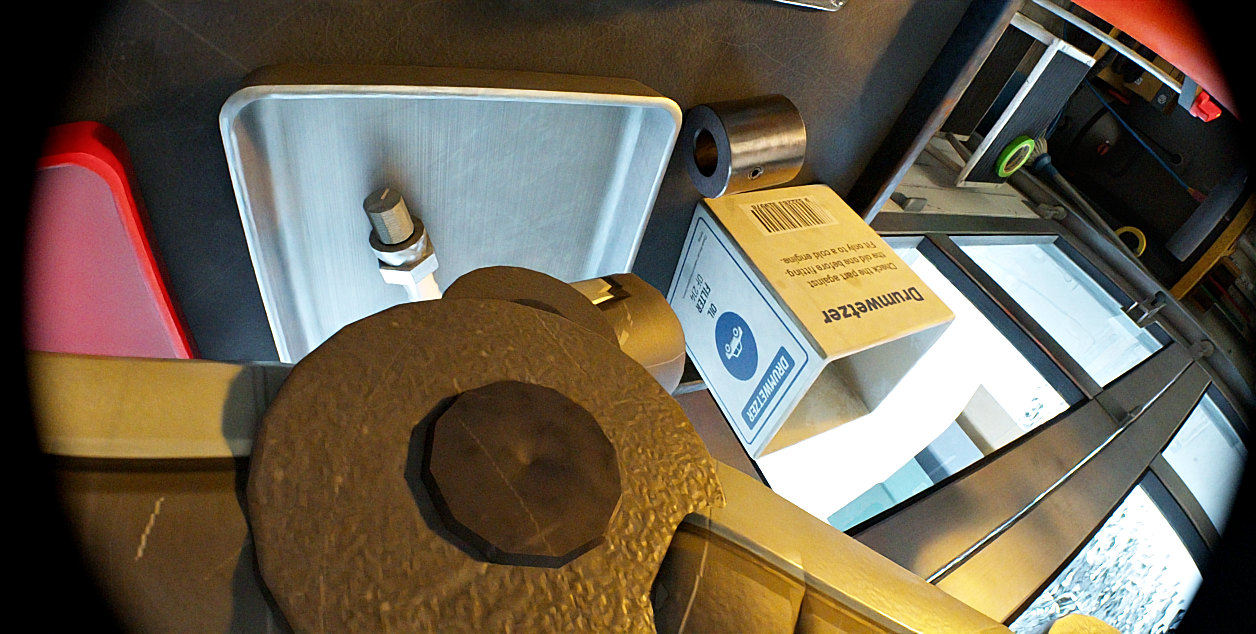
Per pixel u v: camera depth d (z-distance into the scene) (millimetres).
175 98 145
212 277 193
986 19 255
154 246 160
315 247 200
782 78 245
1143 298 1267
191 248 181
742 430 283
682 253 305
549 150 215
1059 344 863
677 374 91
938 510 499
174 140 153
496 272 76
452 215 217
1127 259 1283
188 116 151
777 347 244
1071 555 517
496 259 245
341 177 185
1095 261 1316
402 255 195
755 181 228
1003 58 1313
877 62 263
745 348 267
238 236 187
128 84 135
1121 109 1697
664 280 321
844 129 290
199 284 192
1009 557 483
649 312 88
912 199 1023
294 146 169
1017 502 544
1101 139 1724
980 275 946
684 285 310
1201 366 1088
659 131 211
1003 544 493
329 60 160
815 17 227
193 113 151
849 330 232
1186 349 1121
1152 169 1904
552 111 203
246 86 132
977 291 915
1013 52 1312
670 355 88
